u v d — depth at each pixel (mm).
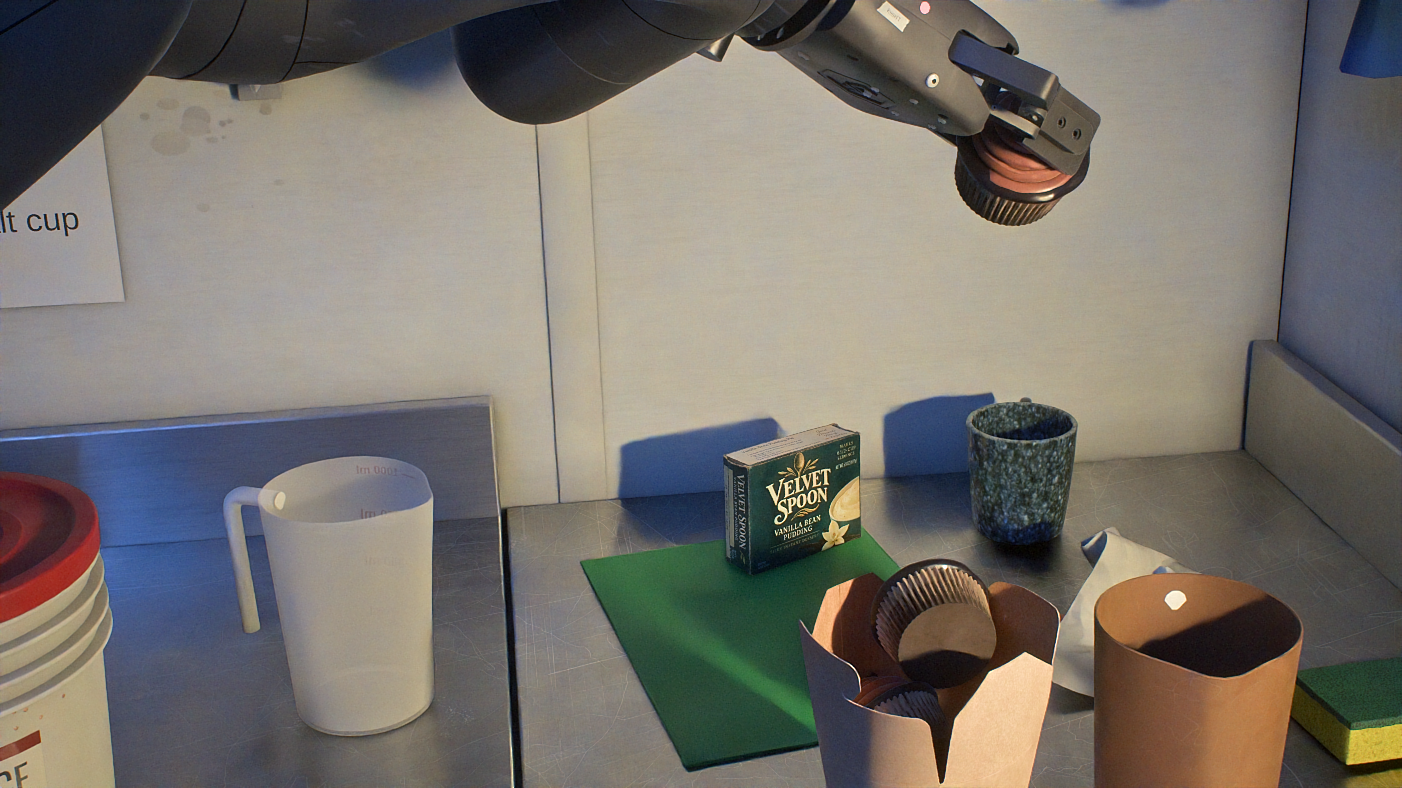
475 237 1388
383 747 1121
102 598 988
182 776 1096
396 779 1086
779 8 725
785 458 1313
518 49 642
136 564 1382
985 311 1464
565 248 1397
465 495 1435
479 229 1387
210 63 526
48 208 1334
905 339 1464
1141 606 978
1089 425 1513
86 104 421
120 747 1130
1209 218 1461
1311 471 1404
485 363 1425
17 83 402
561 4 622
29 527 976
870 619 950
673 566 1345
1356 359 1370
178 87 1320
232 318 1386
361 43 544
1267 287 1489
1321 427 1381
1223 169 1447
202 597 1325
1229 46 1411
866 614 974
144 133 1329
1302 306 1456
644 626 1256
